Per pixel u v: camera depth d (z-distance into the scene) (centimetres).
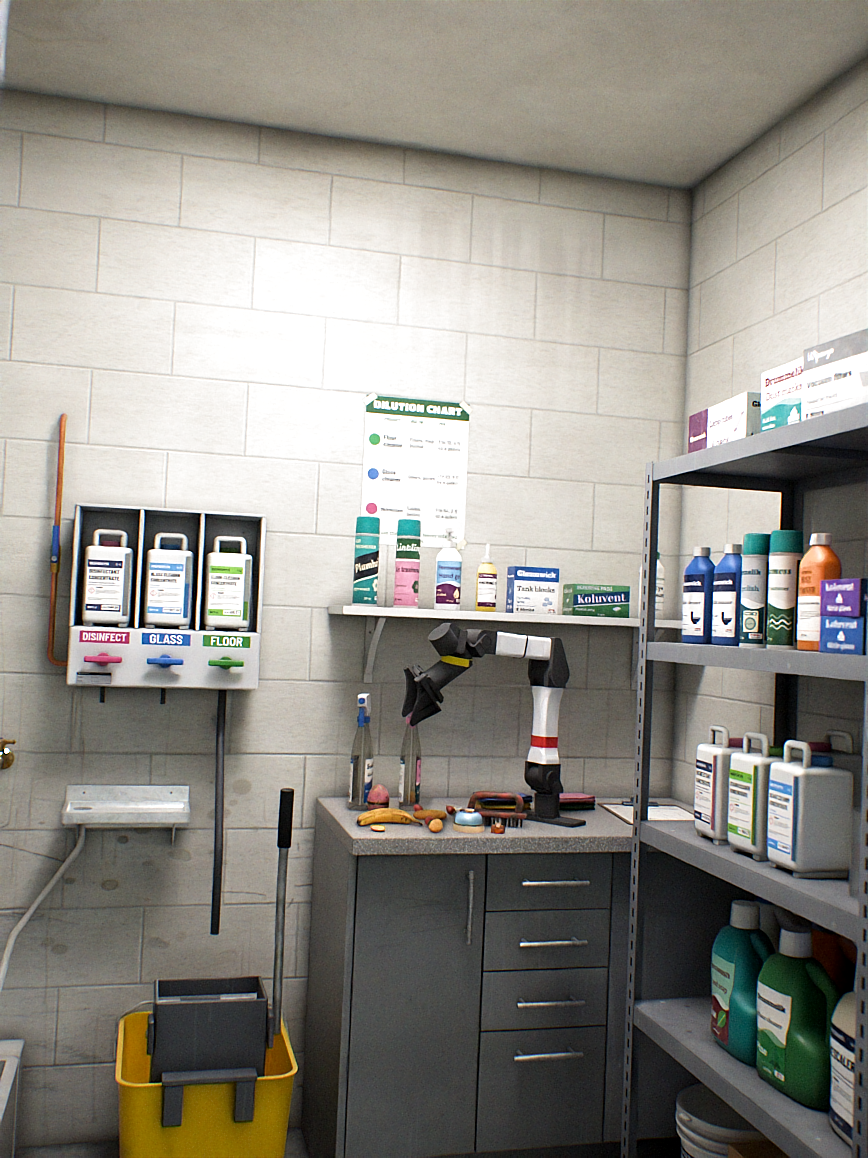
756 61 260.9
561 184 327.9
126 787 293.1
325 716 306.9
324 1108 269.1
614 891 270.8
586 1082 267.9
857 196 257.0
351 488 310.2
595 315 329.5
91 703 291.8
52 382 291.4
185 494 299.1
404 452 314.0
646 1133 271.4
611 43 255.5
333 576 308.4
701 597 254.4
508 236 323.4
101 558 280.6
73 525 291.8
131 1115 237.4
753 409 235.8
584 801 303.2
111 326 295.4
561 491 325.6
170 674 282.4
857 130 258.2
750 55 258.3
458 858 261.4
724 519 309.2
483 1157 267.8
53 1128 287.0
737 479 271.4
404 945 257.7
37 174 291.7
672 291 335.9
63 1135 287.6
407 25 251.4
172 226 299.9
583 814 295.7
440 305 317.9
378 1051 255.6
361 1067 254.6
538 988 265.5
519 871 265.0
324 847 288.4
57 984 288.1
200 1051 242.7
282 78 278.7
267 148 306.7
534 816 282.6
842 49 254.0
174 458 298.6
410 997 257.8
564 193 328.0
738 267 308.7
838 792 207.8
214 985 260.5
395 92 283.6
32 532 289.3
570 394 327.0
